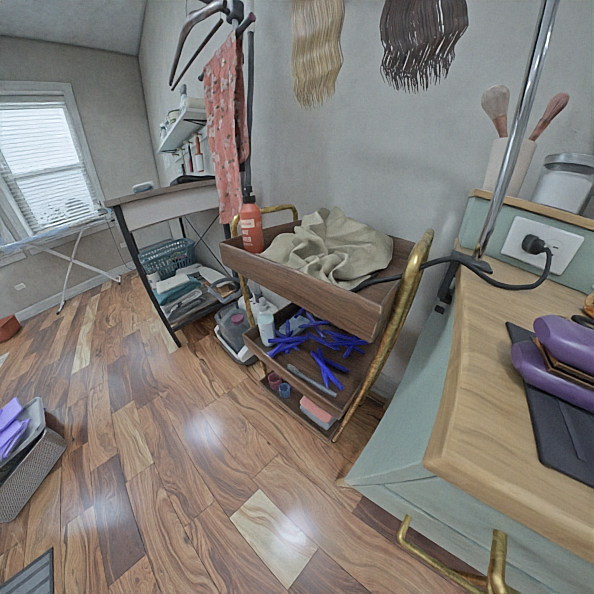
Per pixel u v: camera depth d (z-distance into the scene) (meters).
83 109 0.881
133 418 0.596
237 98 0.396
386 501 0.151
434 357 0.184
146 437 0.542
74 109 0.820
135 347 0.961
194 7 0.366
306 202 0.622
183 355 0.954
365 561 0.270
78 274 1.500
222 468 0.505
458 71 0.180
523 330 0.086
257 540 0.322
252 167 0.705
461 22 0.057
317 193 0.574
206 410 0.700
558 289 0.146
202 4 0.342
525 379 0.054
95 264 1.647
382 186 0.429
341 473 0.508
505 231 0.200
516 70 0.125
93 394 0.637
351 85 0.318
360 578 0.236
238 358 0.861
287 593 0.213
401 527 0.122
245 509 0.397
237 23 0.280
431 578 0.206
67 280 1.282
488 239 0.165
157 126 1.272
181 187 0.676
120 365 0.827
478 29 0.120
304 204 0.632
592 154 0.110
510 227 0.192
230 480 0.473
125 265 1.986
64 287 1.268
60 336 0.941
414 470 0.079
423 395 0.147
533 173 0.189
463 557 0.097
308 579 0.242
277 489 0.462
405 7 0.069
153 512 0.332
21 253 0.924
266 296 1.118
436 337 0.228
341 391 0.425
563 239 0.139
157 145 1.475
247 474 0.499
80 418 0.518
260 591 0.213
